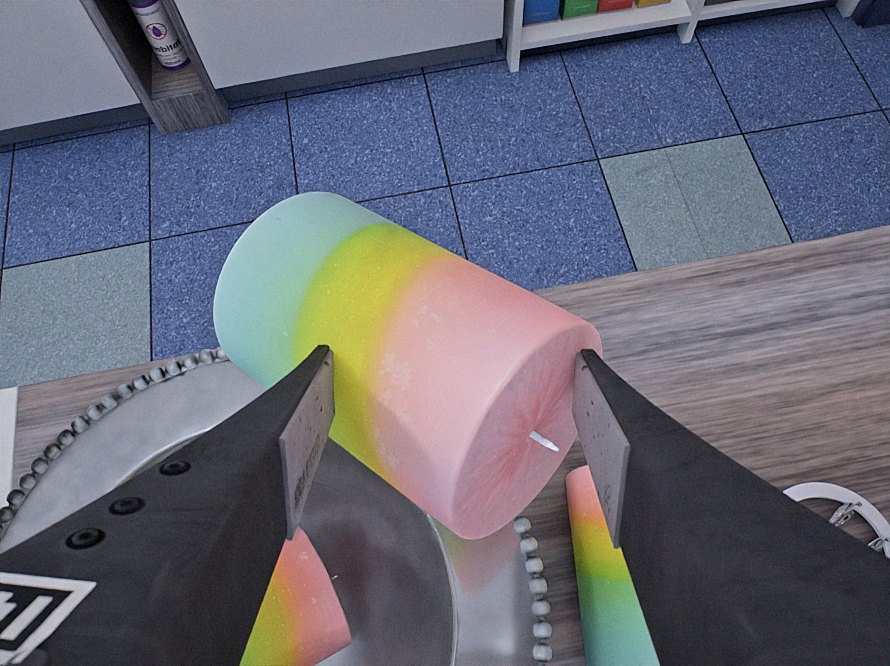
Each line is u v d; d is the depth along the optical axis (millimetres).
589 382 163
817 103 1444
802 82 1469
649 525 115
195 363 353
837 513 380
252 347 205
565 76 1510
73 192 1459
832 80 1467
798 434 416
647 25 1465
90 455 340
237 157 1471
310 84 1531
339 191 1420
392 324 176
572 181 1398
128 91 1380
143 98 1404
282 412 141
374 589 382
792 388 428
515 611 301
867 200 1342
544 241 1345
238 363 221
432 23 1364
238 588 106
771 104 1449
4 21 1189
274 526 128
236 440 127
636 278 465
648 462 121
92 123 1516
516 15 1382
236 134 1497
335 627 329
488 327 168
